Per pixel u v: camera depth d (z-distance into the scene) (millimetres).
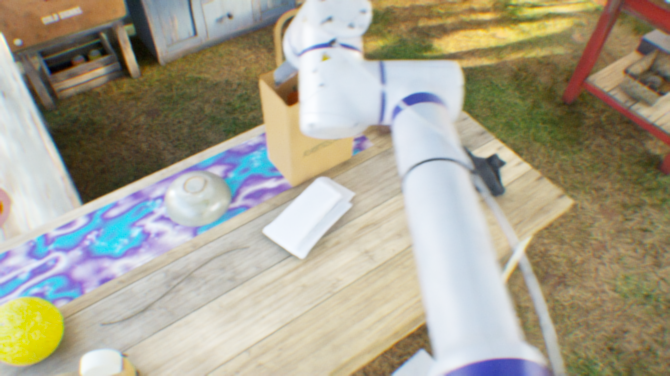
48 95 2640
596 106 2791
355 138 1555
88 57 2953
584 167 2518
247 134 1557
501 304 501
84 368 955
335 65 759
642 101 2539
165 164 2468
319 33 768
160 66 2940
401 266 1276
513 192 1435
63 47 2828
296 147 1316
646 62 2755
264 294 1219
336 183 1387
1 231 1361
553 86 2905
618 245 2231
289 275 1253
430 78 762
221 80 2874
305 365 1113
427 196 606
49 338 1049
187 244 1303
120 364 992
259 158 1494
